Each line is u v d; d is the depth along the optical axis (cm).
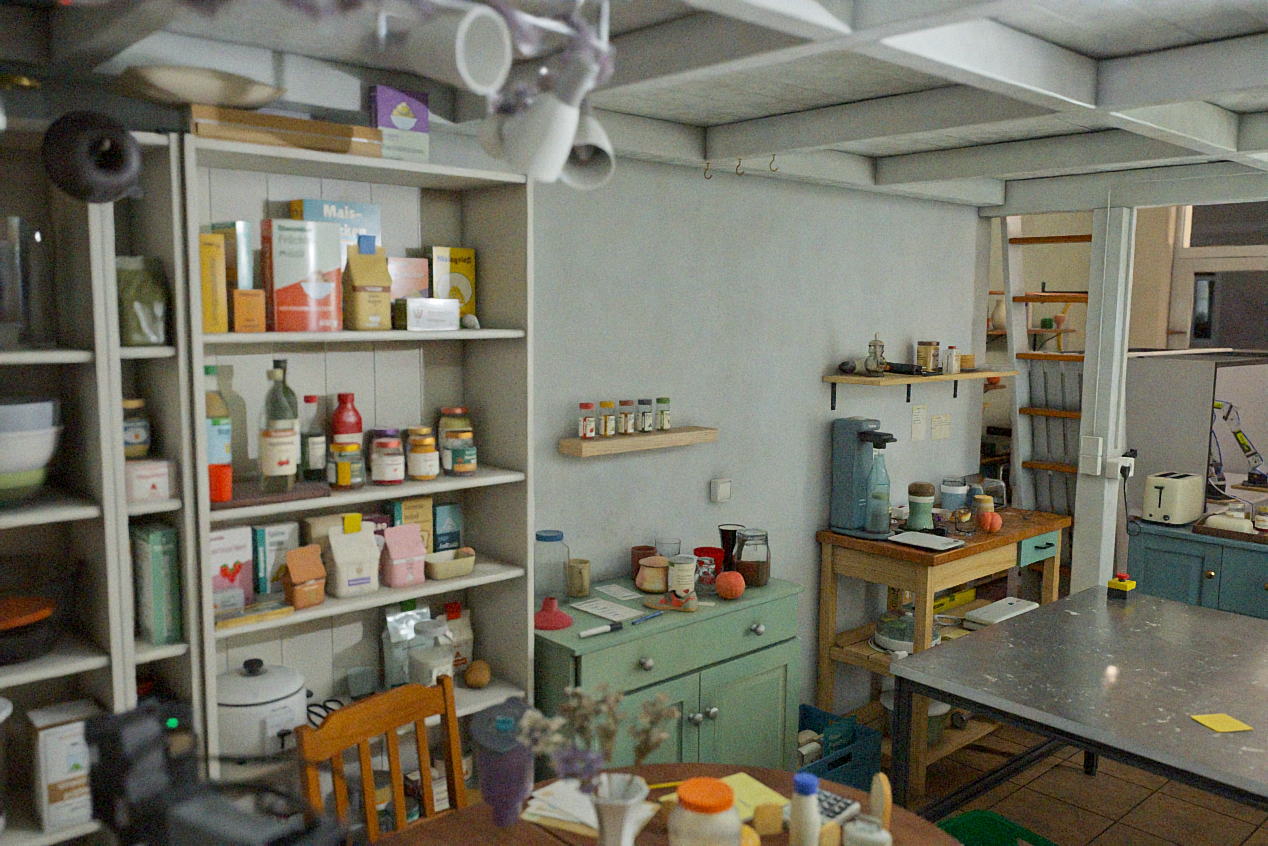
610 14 188.0
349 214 232.2
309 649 245.5
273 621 210.1
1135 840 330.5
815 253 364.8
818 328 370.1
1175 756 231.6
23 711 205.2
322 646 247.7
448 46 117.8
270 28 200.0
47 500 192.1
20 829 188.6
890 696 379.1
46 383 202.4
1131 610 341.9
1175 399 494.5
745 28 177.9
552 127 144.0
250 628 206.9
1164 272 757.3
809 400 370.5
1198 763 227.9
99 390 183.7
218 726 213.1
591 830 187.1
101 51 178.3
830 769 347.5
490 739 164.6
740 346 342.8
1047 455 474.1
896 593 400.7
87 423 190.7
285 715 215.9
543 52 216.9
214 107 192.5
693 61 187.6
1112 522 409.1
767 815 185.8
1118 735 241.4
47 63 189.4
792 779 208.4
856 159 356.1
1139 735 241.5
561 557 299.2
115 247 208.5
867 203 382.7
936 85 245.2
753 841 179.3
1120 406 400.5
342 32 202.4
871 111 261.9
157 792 115.7
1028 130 306.8
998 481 428.5
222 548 214.9
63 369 201.0
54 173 173.8
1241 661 293.2
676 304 320.9
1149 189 383.8
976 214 435.1
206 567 198.6
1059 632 317.8
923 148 341.8
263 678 219.1
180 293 191.9
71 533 205.6
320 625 246.9
